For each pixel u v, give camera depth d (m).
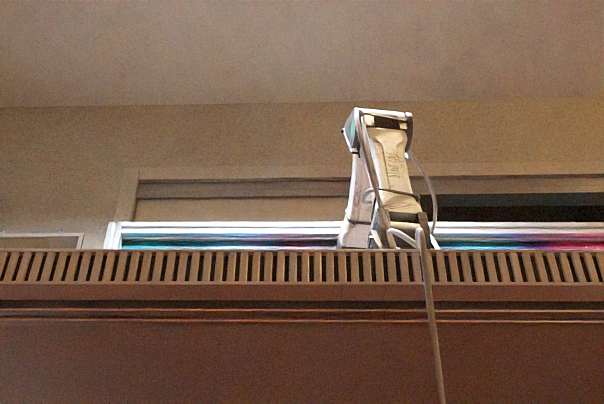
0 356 0.919
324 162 2.617
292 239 2.103
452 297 0.751
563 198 2.571
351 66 2.681
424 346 0.887
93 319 0.785
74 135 2.744
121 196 2.530
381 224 0.955
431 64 2.670
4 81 2.756
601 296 0.746
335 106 2.798
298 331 0.863
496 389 0.972
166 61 2.674
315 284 0.736
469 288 0.738
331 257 0.758
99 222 2.476
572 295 0.745
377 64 2.673
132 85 2.763
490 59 2.649
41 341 0.889
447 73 2.701
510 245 2.091
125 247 2.105
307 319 0.781
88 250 0.766
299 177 2.561
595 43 2.589
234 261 0.756
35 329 0.867
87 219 2.486
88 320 0.786
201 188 2.566
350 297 0.753
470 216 3.335
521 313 0.764
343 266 0.750
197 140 2.707
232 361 0.922
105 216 2.492
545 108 2.754
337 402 1.008
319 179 2.567
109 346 0.896
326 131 2.715
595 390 0.971
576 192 2.501
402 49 2.619
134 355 0.913
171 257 0.760
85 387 0.982
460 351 0.895
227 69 2.699
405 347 0.889
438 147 2.645
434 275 0.745
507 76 2.708
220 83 2.750
